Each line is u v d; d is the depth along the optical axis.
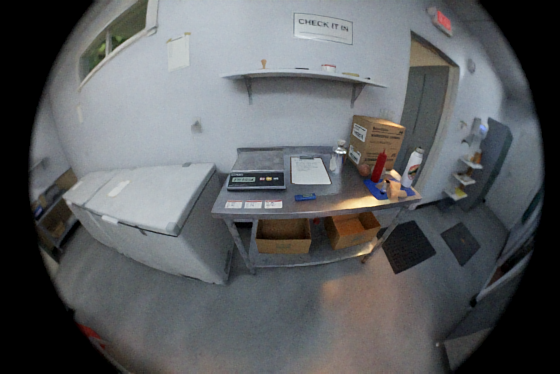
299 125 0.965
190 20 0.478
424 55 1.533
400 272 0.961
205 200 0.823
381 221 1.556
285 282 1.032
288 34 0.627
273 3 0.495
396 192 0.605
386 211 1.689
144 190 0.675
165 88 0.712
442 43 0.480
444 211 1.495
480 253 0.672
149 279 0.799
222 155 1.050
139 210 0.530
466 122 0.886
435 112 1.082
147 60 0.553
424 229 1.330
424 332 0.385
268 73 0.624
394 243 1.260
